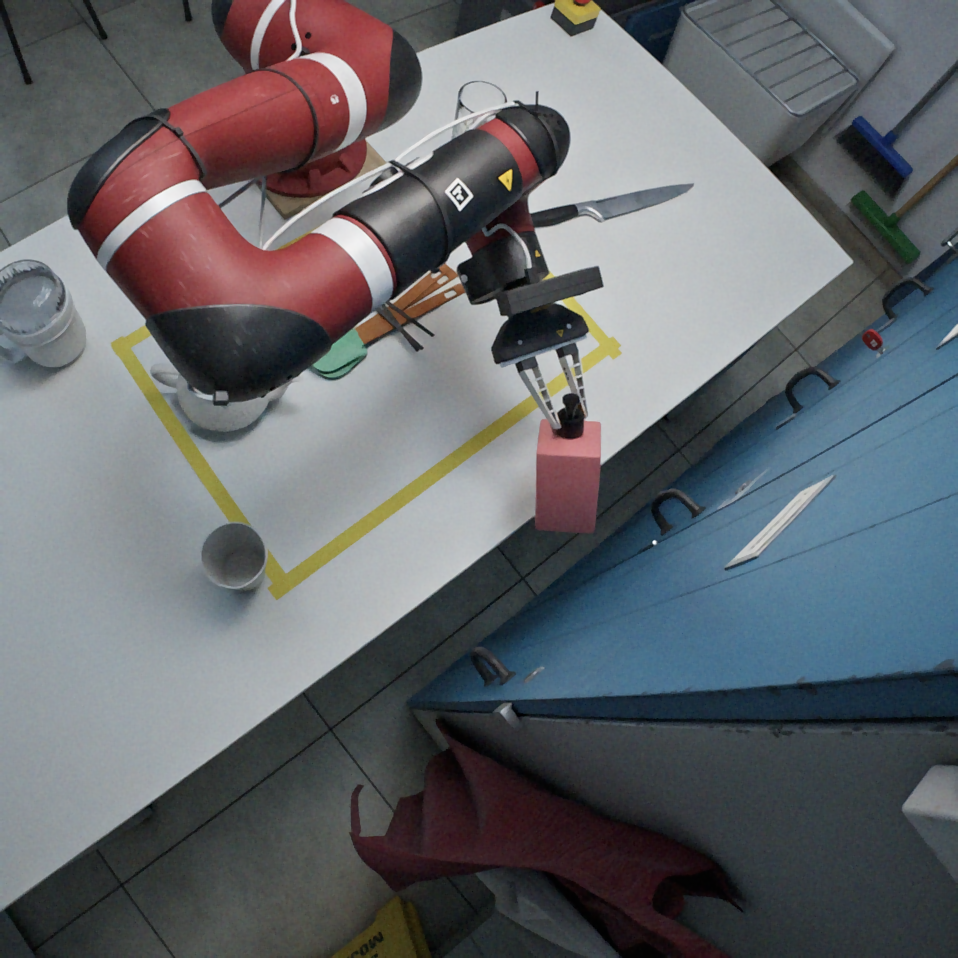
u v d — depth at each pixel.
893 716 0.185
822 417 0.748
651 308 1.171
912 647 0.180
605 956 0.580
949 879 0.198
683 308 1.183
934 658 0.166
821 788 0.237
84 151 2.017
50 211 1.934
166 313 0.514
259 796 1.559
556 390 1.091
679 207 1.256
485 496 1.018
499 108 0.702
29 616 0.860
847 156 2.227
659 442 2.020
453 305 1.108
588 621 0.703
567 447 0.864
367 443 1.014
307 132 0.650
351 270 0.576
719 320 1.189
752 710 0.254
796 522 0.419
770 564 0.380
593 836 0.516
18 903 1.386
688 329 1.171
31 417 0.941
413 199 0.609
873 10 1.858
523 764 0.748
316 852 1.540
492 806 0.658
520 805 0.633
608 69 1.349
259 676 0.890
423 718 1.436
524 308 0.778
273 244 1.090
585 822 0.549
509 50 1.319
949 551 0.213
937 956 0.233
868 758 0.201
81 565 0.893
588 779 0.535
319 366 1.016
